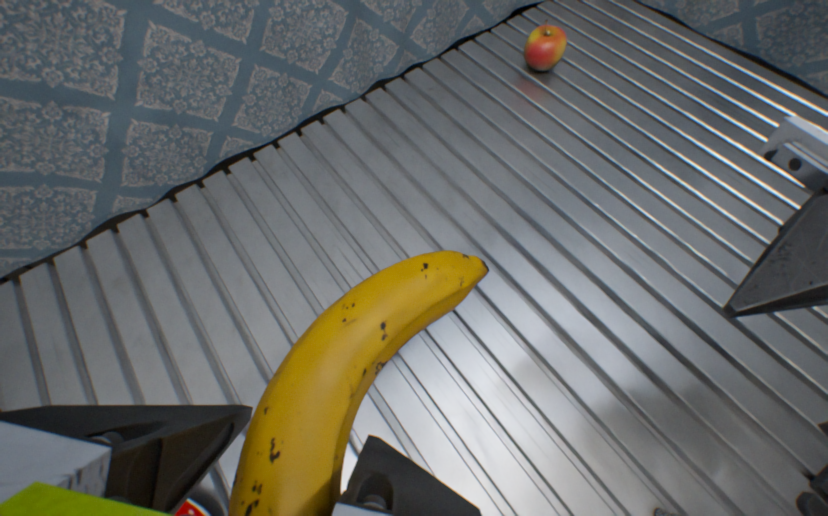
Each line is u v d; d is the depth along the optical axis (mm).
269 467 101
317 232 423
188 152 435
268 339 365
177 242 422
